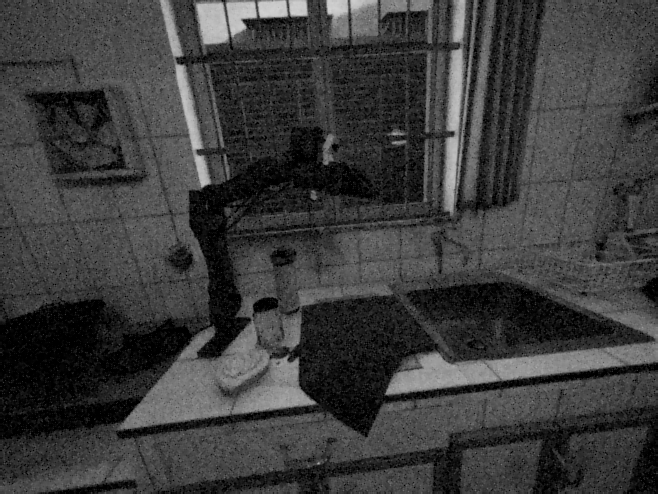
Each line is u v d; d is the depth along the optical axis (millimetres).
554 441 560
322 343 634
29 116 749
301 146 498
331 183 462
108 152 793
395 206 1095
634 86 925
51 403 570
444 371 516
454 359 544
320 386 484
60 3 737
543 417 569
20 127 807
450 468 550
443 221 987
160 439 457
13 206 869
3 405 577
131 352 741
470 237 1033
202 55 803
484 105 803
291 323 758
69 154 812
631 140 969
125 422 458
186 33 858
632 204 983
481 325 941
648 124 917
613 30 869
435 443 534
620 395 568
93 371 670
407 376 510
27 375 677
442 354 562
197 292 1008
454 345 839
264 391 502
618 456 601
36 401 580
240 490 528
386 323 702
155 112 823
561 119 930
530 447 570
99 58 779
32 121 753
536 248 1070
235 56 819
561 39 864
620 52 882
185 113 835
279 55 828
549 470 586
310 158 514
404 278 1050
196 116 914
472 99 845
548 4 832
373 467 540
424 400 480
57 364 714
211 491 522
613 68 895
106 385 612
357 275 1041
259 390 506
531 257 1029
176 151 860
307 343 644
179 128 841
